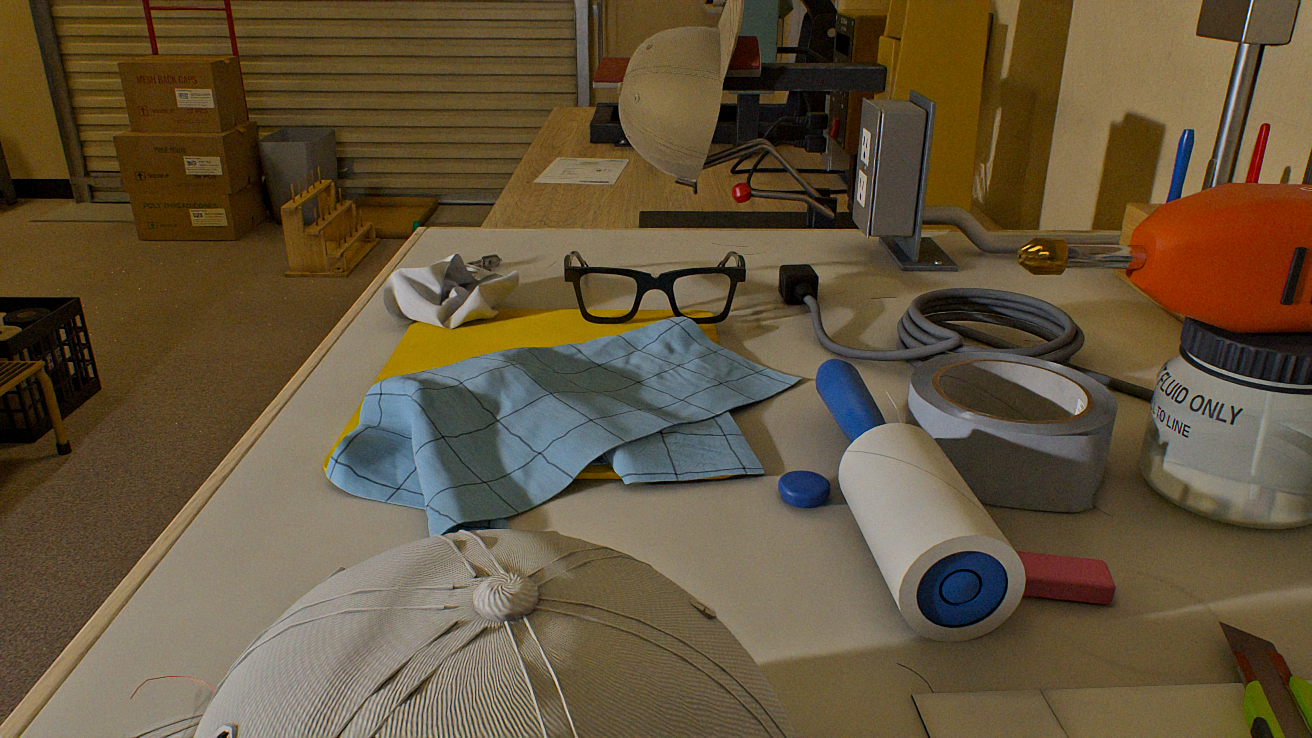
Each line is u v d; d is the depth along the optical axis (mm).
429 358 685
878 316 782
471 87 4591
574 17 4441
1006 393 588
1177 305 470
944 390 576
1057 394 567
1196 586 452
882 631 421
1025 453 500
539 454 543
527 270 888
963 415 514
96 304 3435
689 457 549
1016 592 407
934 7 1149
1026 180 1402
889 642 414
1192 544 484
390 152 4711
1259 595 446
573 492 527
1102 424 506
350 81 4585
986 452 507
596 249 951
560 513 507
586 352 681
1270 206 449
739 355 695
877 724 370
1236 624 427
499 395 581
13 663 1719
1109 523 501
